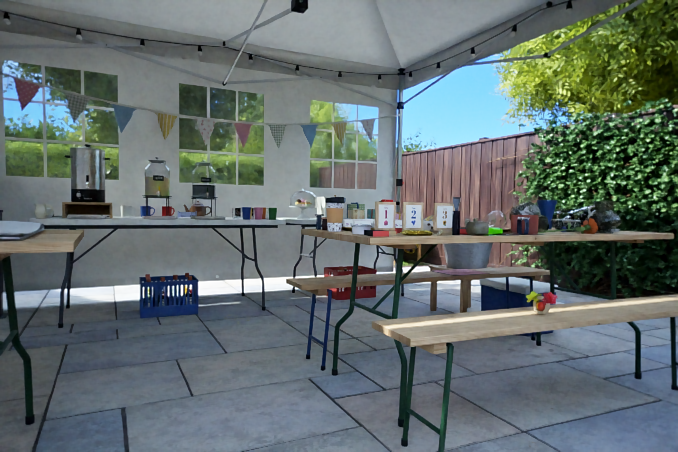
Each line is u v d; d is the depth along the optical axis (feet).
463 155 22.320
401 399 6.211
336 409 6.725
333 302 14.238
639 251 14.546
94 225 11.227
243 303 13.911
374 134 17.697
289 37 15.264
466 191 22.102
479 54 14.340
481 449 5.703
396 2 13.850
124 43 13.996
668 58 26.060
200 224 12.060
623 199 14.923
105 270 14.070
